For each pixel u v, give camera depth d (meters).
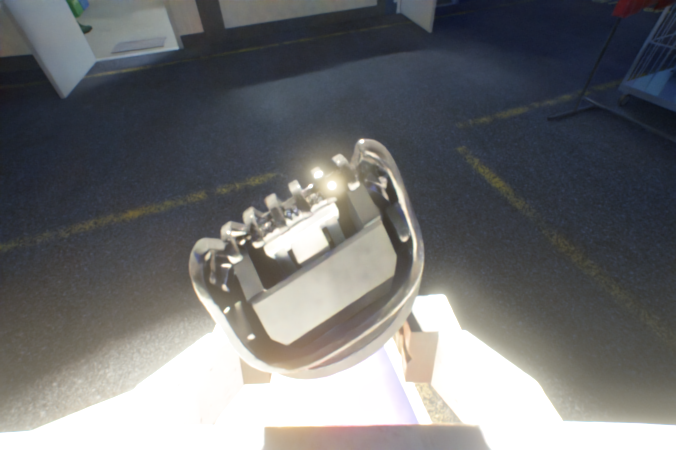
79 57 3.404
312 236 0.056
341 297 0.055
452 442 0.051
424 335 0.086
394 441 0.051
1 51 3.456
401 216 0.054
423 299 0.098
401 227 0.054
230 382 0.087
